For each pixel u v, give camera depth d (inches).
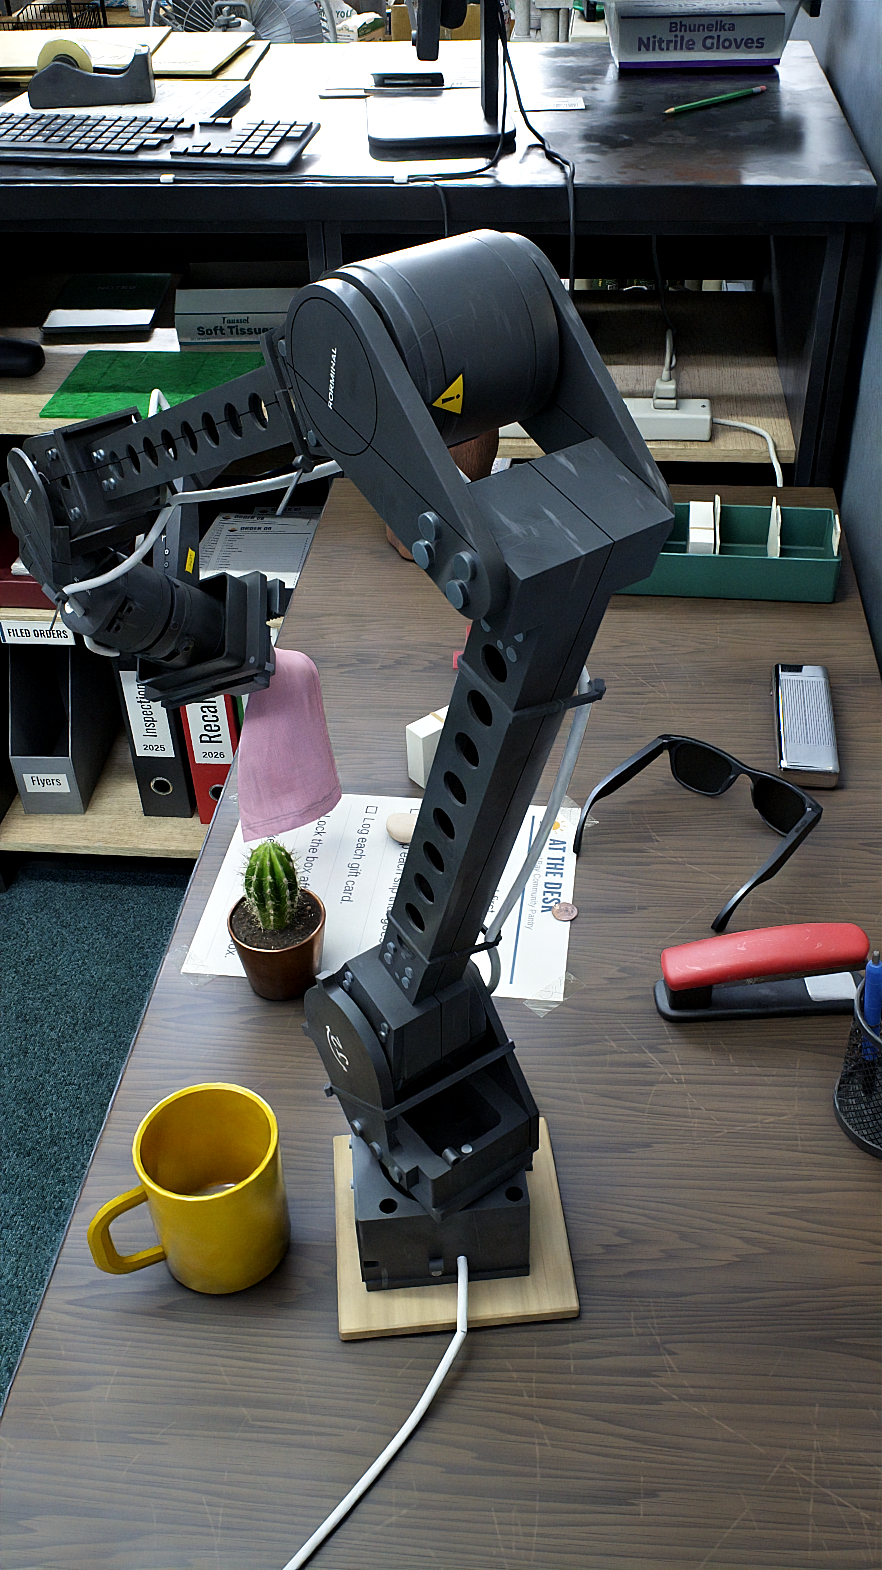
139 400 69.23
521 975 40.06
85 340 76.13
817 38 80.00
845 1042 37.86
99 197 59.30
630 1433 29.65
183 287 76.00
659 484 19.24
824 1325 31.46
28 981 81.20
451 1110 31.99
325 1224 33.82
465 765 22.50
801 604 55.40
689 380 71.90
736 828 44.89
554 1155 35.22
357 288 18.37
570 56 75.96
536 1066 37.47
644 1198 34.17
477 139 61.83
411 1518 28.40
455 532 18.04
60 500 31.99
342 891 43.00
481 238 19.27
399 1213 30.49
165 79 72.94
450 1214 30.28
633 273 84.54
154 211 59.45
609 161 59.80
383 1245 31.00
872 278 60.97
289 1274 32.79
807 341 62.99
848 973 39.35
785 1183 34.41
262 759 40.47
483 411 19.27
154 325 77.64
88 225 61.01
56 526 31.88
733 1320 31.61
